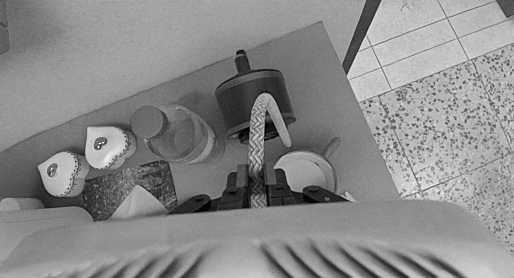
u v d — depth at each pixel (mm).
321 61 535
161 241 56
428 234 53
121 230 60
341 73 529
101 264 53
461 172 1340
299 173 509
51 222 446
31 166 562
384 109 1406
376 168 505
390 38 1441
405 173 1362
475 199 1320
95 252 55
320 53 537
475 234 53
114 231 60
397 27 1444
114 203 535
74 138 560
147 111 325
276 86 422
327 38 539
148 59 471
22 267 53
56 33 348
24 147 568
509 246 1277
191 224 60
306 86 532
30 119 510
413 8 1448
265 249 54
